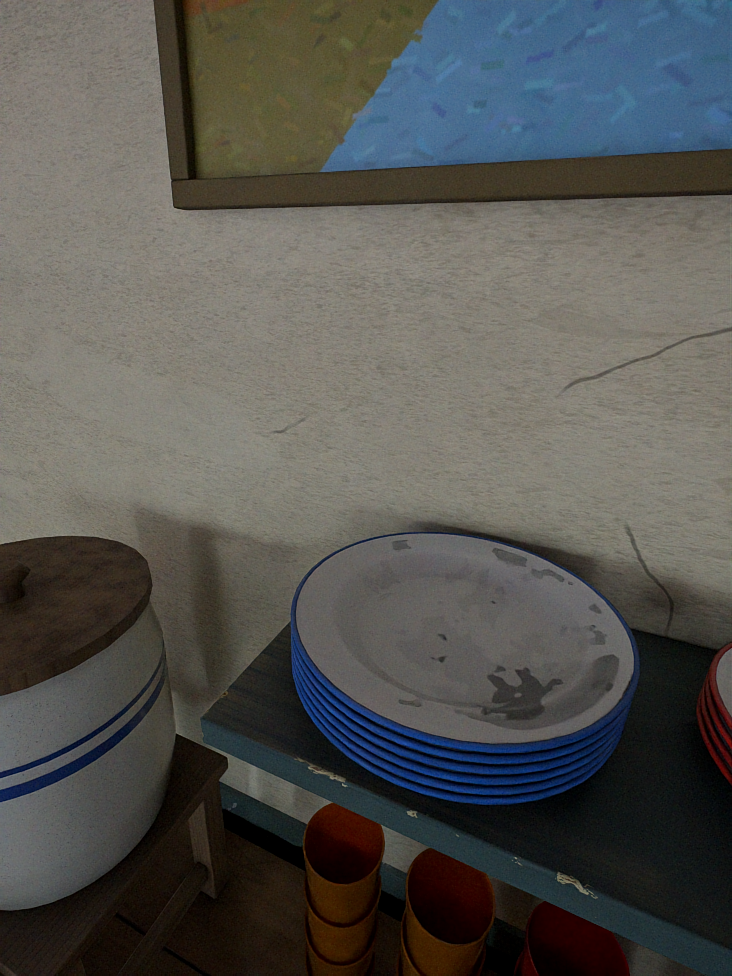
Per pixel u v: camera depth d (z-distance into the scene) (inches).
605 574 16.78
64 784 16.34
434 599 15.51
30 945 17.37
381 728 10.31
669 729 13.05
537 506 16.95
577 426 15.57
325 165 15.72
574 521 16.61
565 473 16.20
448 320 16.08
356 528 20.33
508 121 13.40
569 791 11.34
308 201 15.93
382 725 10.42
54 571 19.53
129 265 20.54
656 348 14.03
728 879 9.73
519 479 16.89
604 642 12.83
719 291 13.03
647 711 13.59
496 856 10.15
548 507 16.81
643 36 11.77
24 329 24.45
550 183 13.16
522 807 10.95
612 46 12.05
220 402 21.01
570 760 10.14
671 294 13.47
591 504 16.20
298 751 12.07
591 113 12.63
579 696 11.10
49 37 18.51
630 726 13.10
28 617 16.87
